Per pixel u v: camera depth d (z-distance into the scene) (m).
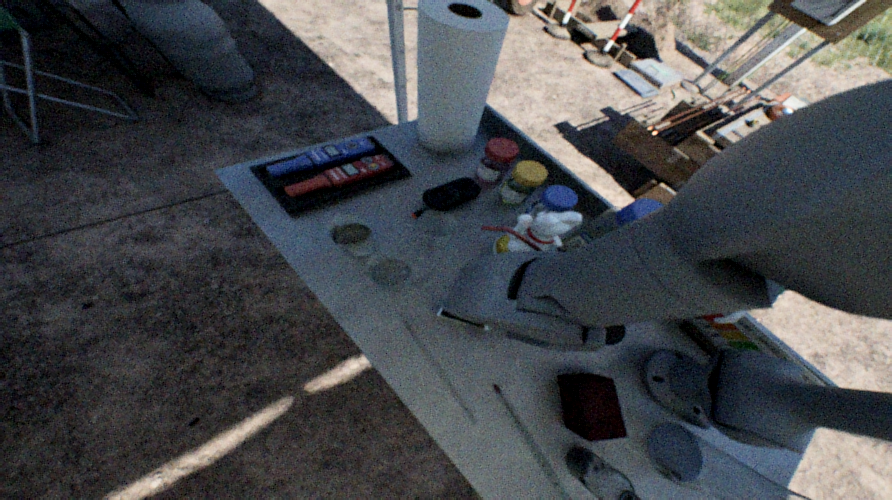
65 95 1.244
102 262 0.973
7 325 0.848
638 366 0.391
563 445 0.328
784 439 0.250
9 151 1.086
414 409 0.316
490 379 0.346
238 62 1.271
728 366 0.312
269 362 0.932
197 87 1.407
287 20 1.797
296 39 1.727
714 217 0.079
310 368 0.947
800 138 0.070
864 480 1.135
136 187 1.116
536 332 0.184
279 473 0.813
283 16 1.809
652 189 1.522
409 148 0.496
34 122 1.049
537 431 0.330
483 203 0.471
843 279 0.072
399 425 0.921
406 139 0.505
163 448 0.791
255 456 0.820
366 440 0.886
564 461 0.321
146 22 1.026
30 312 0.873
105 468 0.752
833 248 0.065
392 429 0.913
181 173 1.179
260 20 1.745
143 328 0.909
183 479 0.770
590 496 0.310
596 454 0.330
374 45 1.852
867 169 0.054
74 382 0.818
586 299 0.141
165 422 0.816
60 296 0.906
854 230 0.060
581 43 2.442
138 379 0.849
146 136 1.228
